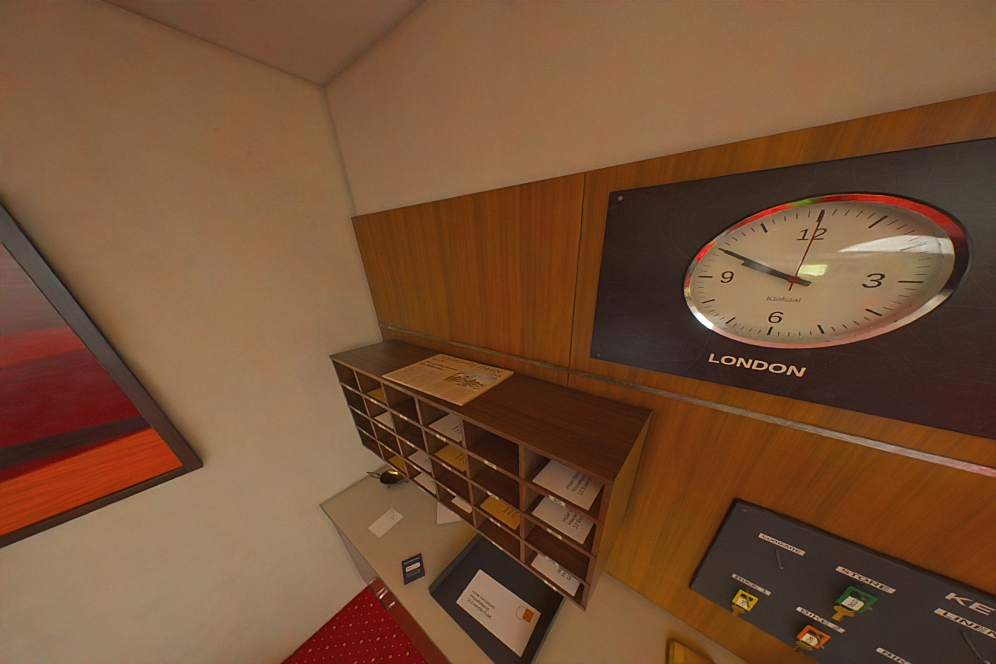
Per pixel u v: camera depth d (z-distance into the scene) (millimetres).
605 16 403
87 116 553
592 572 517
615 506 502
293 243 860
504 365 791
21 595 640
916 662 456
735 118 367
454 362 836
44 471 613
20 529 604
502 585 856
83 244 586
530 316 669
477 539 980
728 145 367
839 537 462
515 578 874
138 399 681
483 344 809
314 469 1098
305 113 803
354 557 1250
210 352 779
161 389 726
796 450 454
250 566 1008
